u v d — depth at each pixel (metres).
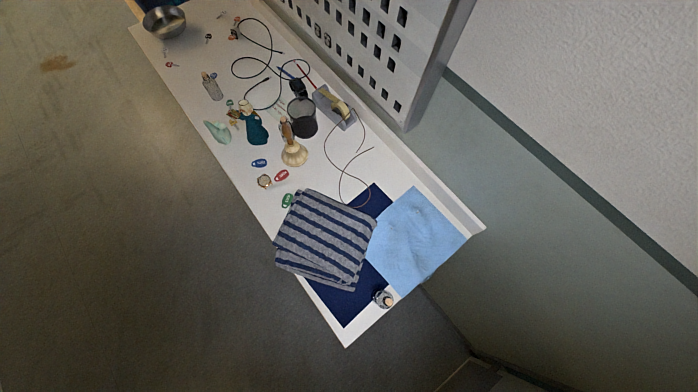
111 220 1.650
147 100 1.985
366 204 0.749
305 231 0.688
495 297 0.854
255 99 0.882
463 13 0.381
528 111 0.412
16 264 1.550
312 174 0.784
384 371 1.372
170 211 1.674
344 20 0.579
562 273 0.553
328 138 0.829
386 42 0.513
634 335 0.495
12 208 1.673
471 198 0.655
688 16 0.240
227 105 0.868
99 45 2.184
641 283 0.424
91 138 1.863
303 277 0.679
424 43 0.441
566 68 0.339
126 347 1.402
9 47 2.170
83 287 1.508
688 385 0.462
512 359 1.038
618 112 0.322
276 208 0.745
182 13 0.985
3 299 1.481
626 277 0.439
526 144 0.447
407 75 0.519
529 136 0.434
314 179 0.778
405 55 0.492
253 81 0.909
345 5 0.547
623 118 0.321
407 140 0.737
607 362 0.599
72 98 1.987
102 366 1.370
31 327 1.432
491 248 0.711
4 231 1.620
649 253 0.387
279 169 0.789
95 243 1.598
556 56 0.340
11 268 1.542
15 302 1.476
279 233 0.694
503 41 0.382
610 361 0.589
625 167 0.349
